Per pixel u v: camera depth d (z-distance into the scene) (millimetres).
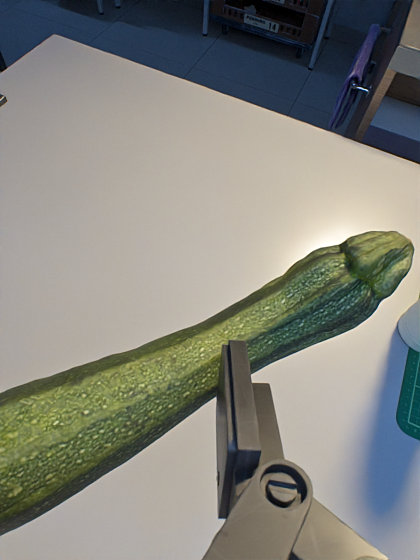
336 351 500
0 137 643
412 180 675
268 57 2176
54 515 384
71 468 104
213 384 122
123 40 2139
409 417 462
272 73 2100
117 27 2201
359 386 479
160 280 531
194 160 654
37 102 695
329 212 620
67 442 103
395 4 1828
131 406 111
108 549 374
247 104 743
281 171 658
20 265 524
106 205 589
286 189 638
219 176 640
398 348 509
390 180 670
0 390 440
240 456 80
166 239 566
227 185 631
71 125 672
